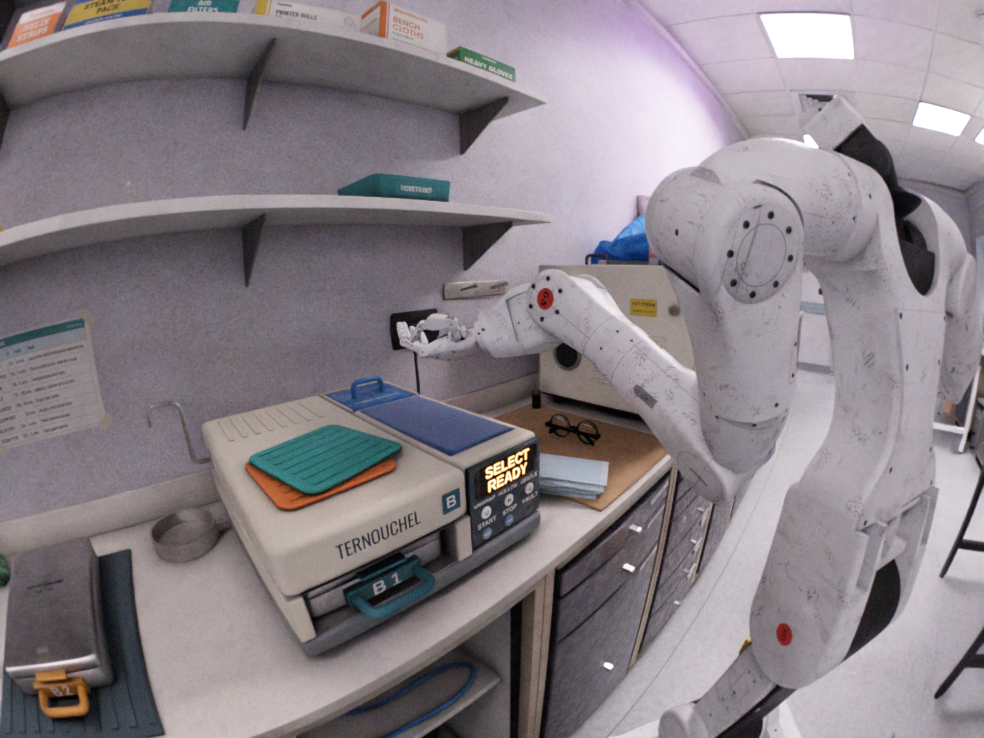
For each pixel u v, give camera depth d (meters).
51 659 0.166
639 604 0.925
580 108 1.317
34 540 0.379
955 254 0.260
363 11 0.717
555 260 1.319
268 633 0.392
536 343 0.605
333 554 0.360
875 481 0.263
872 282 0.260
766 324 0.263
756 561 1.573
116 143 0.454
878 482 0.260
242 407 0.714
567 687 0.721
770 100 2.454
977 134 1.055
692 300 0.292
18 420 0.382
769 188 0.224
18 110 0.250
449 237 1.009
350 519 0.375
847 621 0.250
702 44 1.875
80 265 0.458
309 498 0.392
